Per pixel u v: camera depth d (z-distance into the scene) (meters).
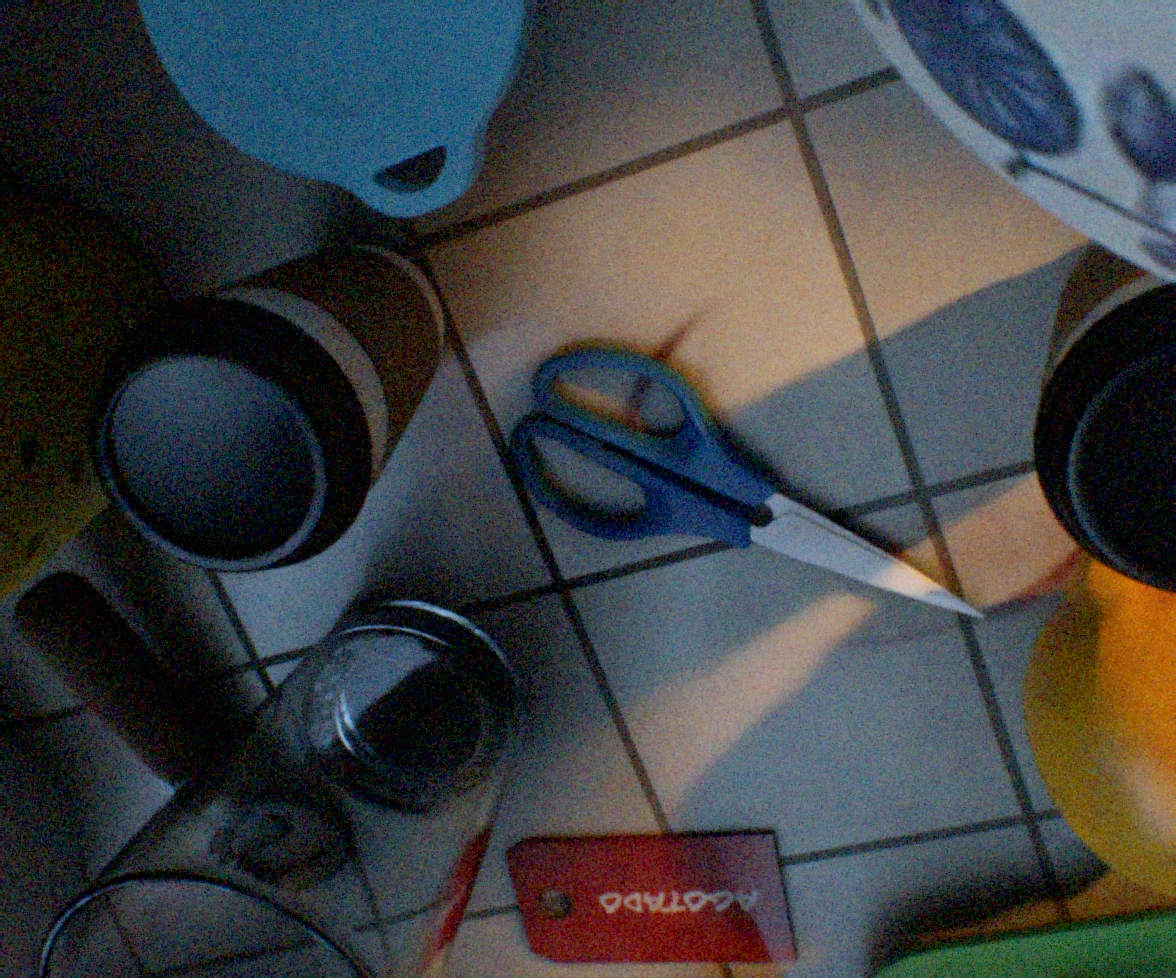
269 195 0.422
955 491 0.411
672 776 0.472
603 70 0.386
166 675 0.481
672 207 0.396
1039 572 0.415
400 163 0.409
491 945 0.519
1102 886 0.452
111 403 0.333
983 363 0.394
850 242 0.389
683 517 0.425
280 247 0.428
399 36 0.313
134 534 0.482
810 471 0.418
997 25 0.068
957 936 0.472
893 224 0.385
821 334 0.401
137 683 0.471
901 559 0.423
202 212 0.429
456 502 0.449
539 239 0.409
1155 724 0.353
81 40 0.416
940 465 0.409
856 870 0.470
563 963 0.515
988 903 0.464
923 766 0.449
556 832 0.492
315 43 0.318
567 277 0.411
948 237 0.383
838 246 0.390
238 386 0.327
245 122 0.328
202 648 0.494
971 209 0.379
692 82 0.382
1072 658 0.369
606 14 0.380
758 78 0.377
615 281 0.408
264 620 0.484
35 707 0.523
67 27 0.415
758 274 0.398
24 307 0.382
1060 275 0.380
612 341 0.416
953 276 0.387
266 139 0.329
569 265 0.410
